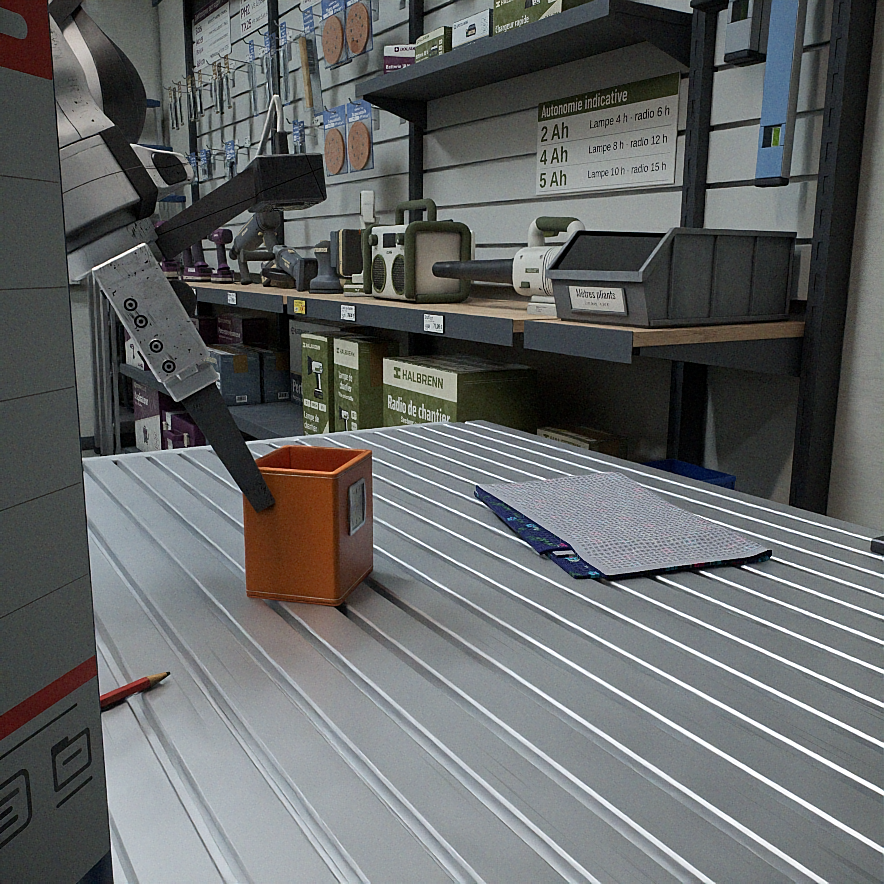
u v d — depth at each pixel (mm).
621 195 1807
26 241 170
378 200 2647
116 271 553
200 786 426
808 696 518
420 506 909
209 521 852
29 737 179
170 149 4284
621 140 1770
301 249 3190
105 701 496
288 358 2974
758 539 809
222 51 3628
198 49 3876
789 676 543
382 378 2071
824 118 1367
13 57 164
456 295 1976
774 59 1366
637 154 1737
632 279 1269
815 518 877
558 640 592
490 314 1598
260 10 3252
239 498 934
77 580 190
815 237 1400
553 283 1424
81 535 191
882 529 1422
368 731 476
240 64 3483
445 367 1777
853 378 1439
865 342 1415
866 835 393
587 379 1988
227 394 2881
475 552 768
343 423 2142
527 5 1700
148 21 4447
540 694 521
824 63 1388
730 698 515
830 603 659
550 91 1943
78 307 4506
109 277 553
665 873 368
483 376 1729
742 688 527
